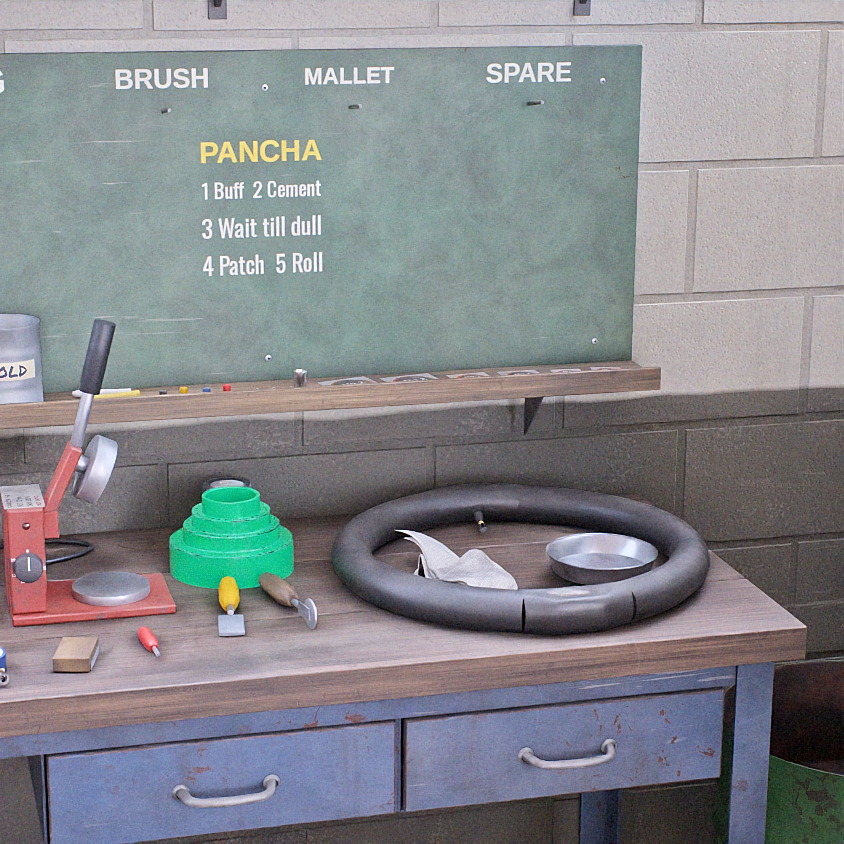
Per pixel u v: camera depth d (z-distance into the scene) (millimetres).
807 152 3038
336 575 2721
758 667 2576
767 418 3138
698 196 3011
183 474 2912
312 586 2678
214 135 2762
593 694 2530
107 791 2386
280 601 2587
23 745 2352
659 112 2961
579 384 2868
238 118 2765
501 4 2859
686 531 2743
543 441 3046
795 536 3204
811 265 3088
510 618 2490
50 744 2360
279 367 2870
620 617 2516
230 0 2759
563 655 2467
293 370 2799
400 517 2844
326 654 2442
